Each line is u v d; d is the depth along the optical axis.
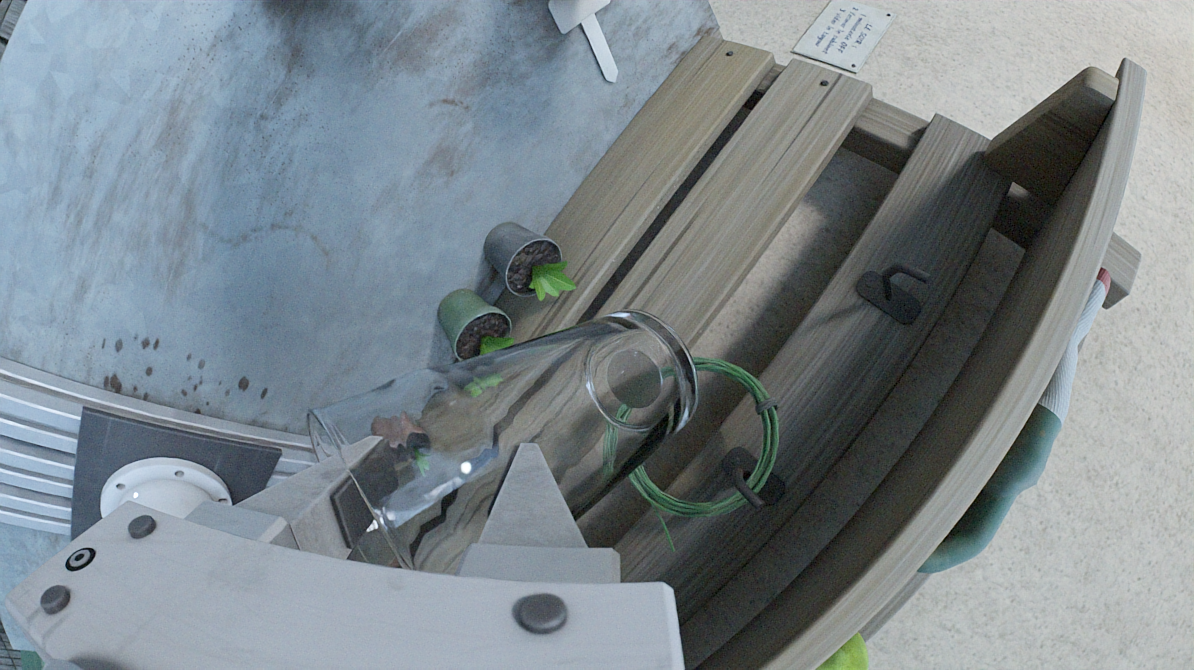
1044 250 0.191
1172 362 0.190
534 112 0.366
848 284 0.299
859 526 0.243
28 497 0.160
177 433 0.249
